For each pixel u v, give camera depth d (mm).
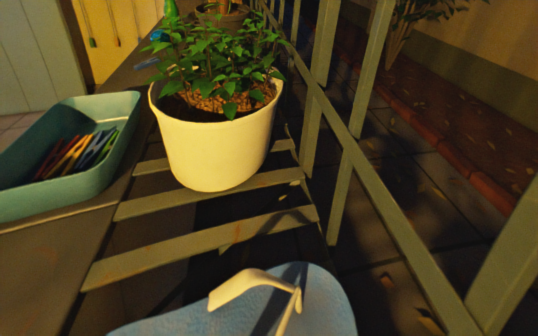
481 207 1311
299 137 1635
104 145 389
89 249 280
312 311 236
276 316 234
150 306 533
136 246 432
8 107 1702
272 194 1263
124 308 405
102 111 438
